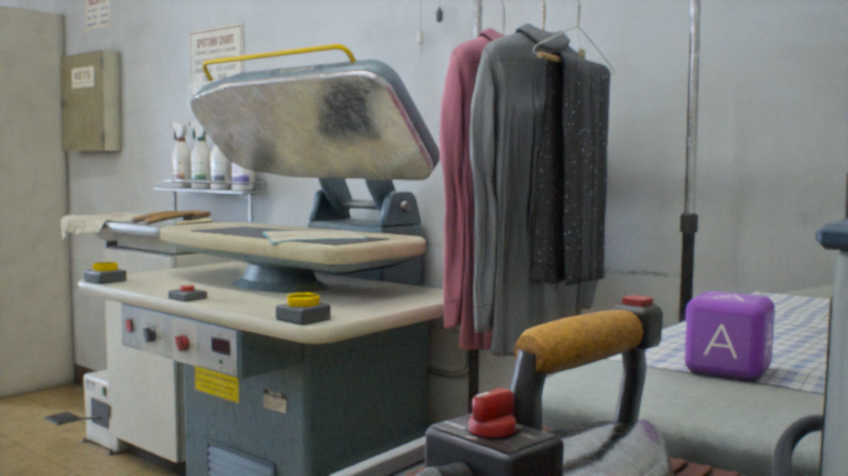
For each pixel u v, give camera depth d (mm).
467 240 1799
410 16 2500
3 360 3738
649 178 2042
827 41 1756
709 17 1918
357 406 2158
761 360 808
